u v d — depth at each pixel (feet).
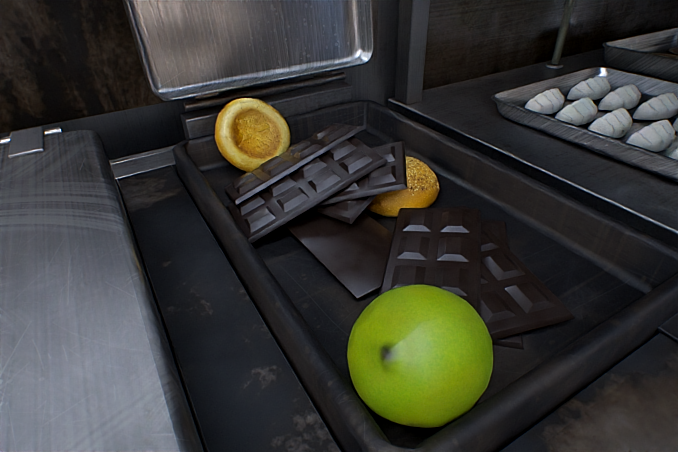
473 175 1.300
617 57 2.575
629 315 0.742
